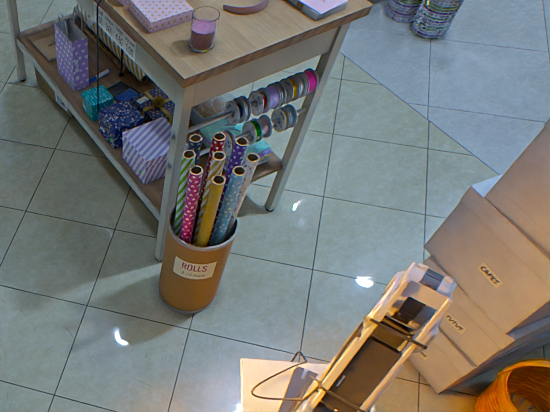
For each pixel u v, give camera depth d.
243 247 2.384
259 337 2.170
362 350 0.760
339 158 2.603
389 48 2.965
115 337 2.205
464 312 1.775
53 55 2.658
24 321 2.265
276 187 2.339
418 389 2.031
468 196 1.613
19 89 2.973
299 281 2.285
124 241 2.436
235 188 1.665
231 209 1.752
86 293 2.315
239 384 2.078
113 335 2.210
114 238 2.447
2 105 2.918
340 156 2.608
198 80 1.578
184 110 1.690
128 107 2.307
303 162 2.603
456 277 1.756
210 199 1.671
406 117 2.708
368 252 2.335
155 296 2.288
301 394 1.038
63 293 2.321
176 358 2.145
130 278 2.339
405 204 2.448
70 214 2.529
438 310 0.707
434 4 2.841
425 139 2.630
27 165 2.695
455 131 2.644
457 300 1.781
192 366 2.125
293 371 1.138
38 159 2.710
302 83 1.852
